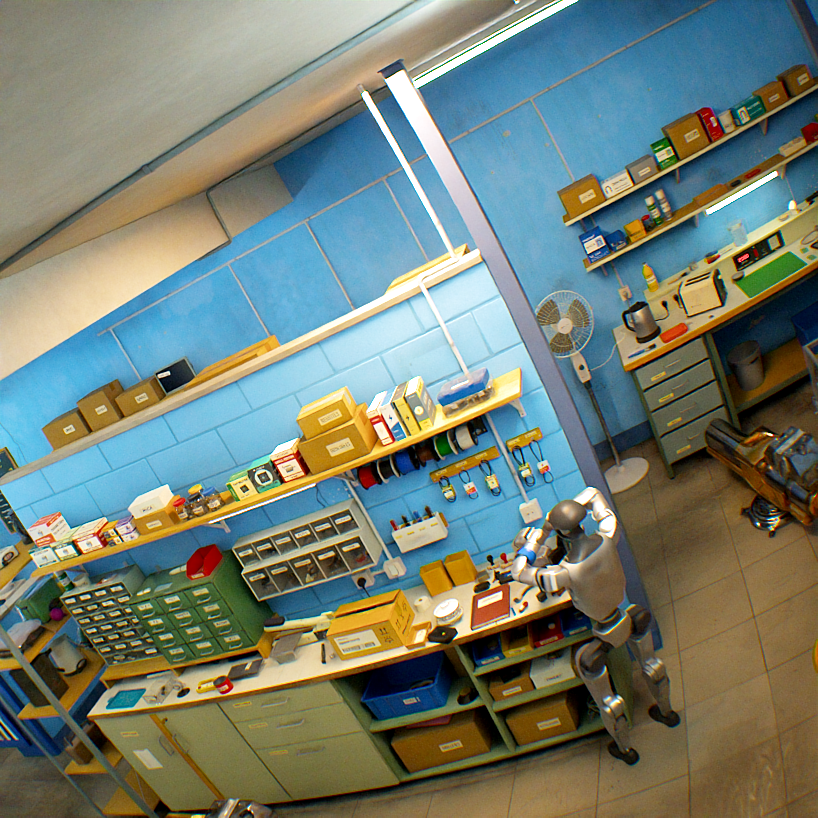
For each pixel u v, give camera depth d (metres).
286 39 1.312
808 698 1.942
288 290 5.482
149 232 3.538
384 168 5.022
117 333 6.067
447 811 2.755
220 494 3.474
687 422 4.387
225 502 3.329
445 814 2.742
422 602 3.040
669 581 3.327
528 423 2.914
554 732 2.732
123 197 2.334
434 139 2.783
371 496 3.240
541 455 2.867
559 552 2.672
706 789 1.940
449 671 3.056
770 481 3.017
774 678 2.199
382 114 4.931
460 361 2.934
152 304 5.865
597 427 4.918
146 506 3.434
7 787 4.717
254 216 4.611
